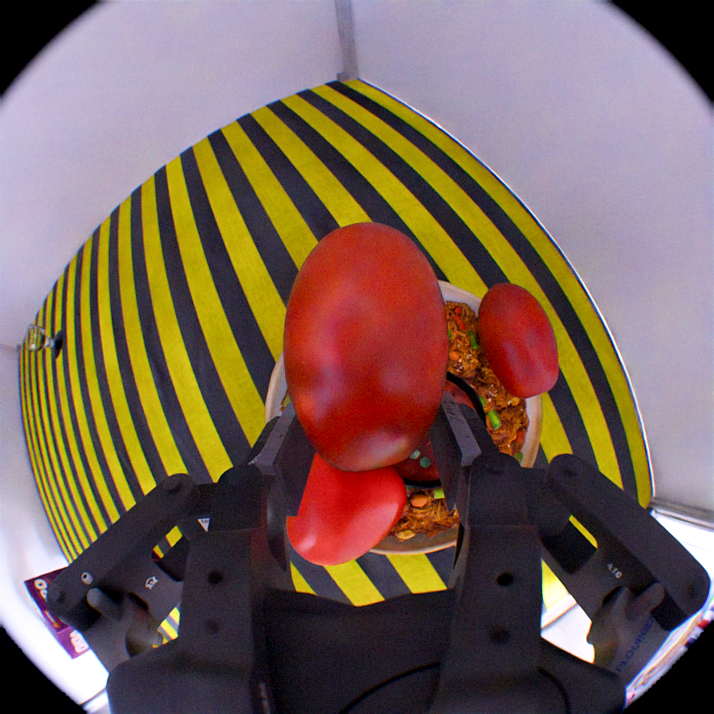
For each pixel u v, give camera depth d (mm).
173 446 250
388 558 216
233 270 275
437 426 84
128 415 262
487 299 155
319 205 279
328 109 316
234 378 255
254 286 269
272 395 191
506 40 92
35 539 177
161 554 230
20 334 314
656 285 134
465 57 150
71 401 278
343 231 72
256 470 61
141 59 110
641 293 158
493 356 156
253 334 261
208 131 329
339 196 279
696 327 96
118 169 271
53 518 250
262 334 260
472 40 120
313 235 273
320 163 291
